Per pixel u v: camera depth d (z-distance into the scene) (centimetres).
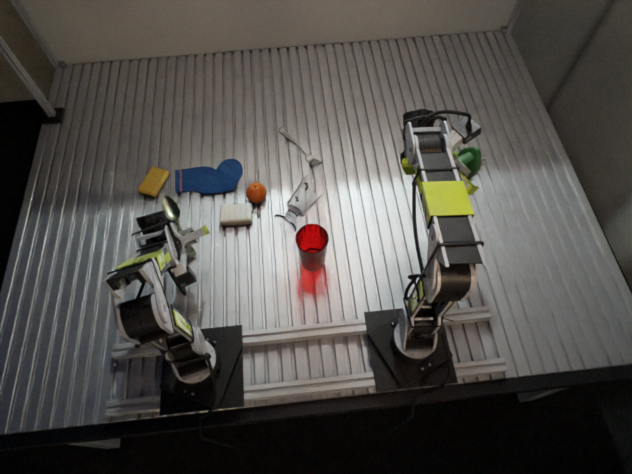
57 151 139.1
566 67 210.9
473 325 111.7
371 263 121.3
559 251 121.1
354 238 124.9
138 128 143.2
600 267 118.8
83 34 148.1
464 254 65.3
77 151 139.0
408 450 166.8
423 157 78.9
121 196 131.0
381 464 164.7
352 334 110.1
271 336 107.7
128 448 167.9
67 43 150.4
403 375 101.1
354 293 116.0
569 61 207.7
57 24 144.0
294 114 147.0
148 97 149.6
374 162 137.4
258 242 123.3
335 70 154.8
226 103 148.0
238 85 151.8
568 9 182.7
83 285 117.7
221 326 112.1
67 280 118.4
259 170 134.9
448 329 112.4
